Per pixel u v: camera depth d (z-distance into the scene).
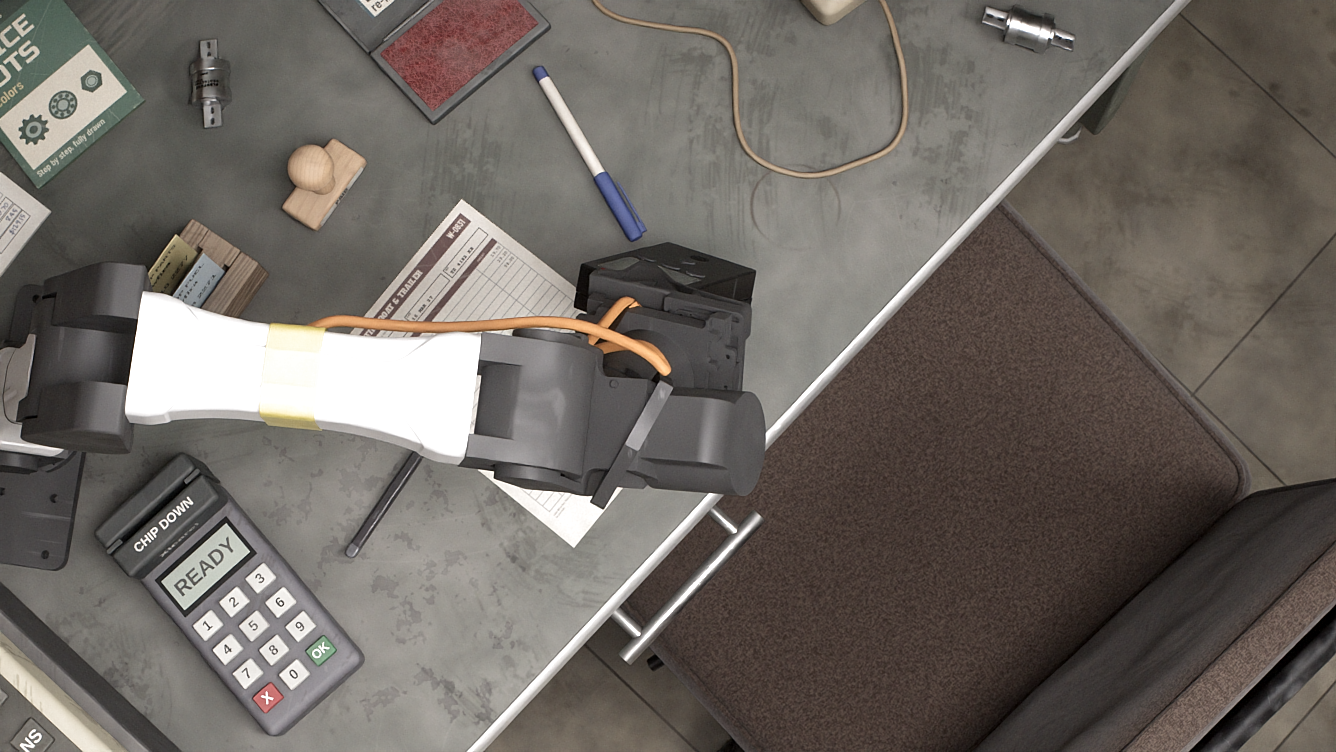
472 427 1.600
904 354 1.857
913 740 1.851
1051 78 1.560
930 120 1.569
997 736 1.735
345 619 1.609
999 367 1.846
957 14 1.567
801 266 1.578
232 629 1.582
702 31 1.580
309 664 1.577
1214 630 1.441
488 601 1.599
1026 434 1.840
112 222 1.626
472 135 1.601
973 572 1.840
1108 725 1.447
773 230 1.580
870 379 1.858
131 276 1.180
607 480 1.250
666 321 1.337
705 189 1.585
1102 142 2.287
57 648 1.580
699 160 1.585
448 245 1.602
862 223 1.574
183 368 1.188
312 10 1.612
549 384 1.209
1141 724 1.420
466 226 1.600
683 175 1.586
